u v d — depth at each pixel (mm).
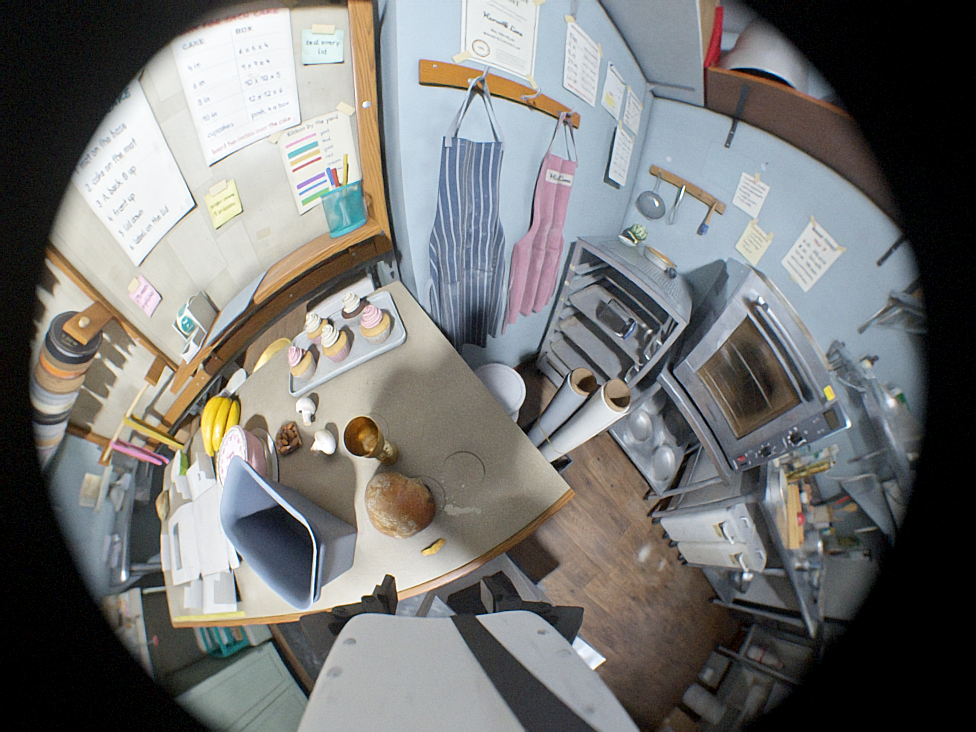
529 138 301
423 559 201
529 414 1294
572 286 850
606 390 329
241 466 123
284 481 226
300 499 189
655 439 957
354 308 400
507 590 485
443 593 521
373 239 401
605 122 260
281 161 107
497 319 789
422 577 182
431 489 267
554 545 826
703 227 407
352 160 212
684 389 576
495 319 790
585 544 804
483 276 582
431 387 360
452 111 181
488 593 86
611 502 943
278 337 1616
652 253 652
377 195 315
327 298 498
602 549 762
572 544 816
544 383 1419
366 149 203
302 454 266
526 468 290
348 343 377
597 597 540
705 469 637
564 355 1189
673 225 587
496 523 242
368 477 266
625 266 559
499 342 1031
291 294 335
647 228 754
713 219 338
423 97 130
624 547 735
